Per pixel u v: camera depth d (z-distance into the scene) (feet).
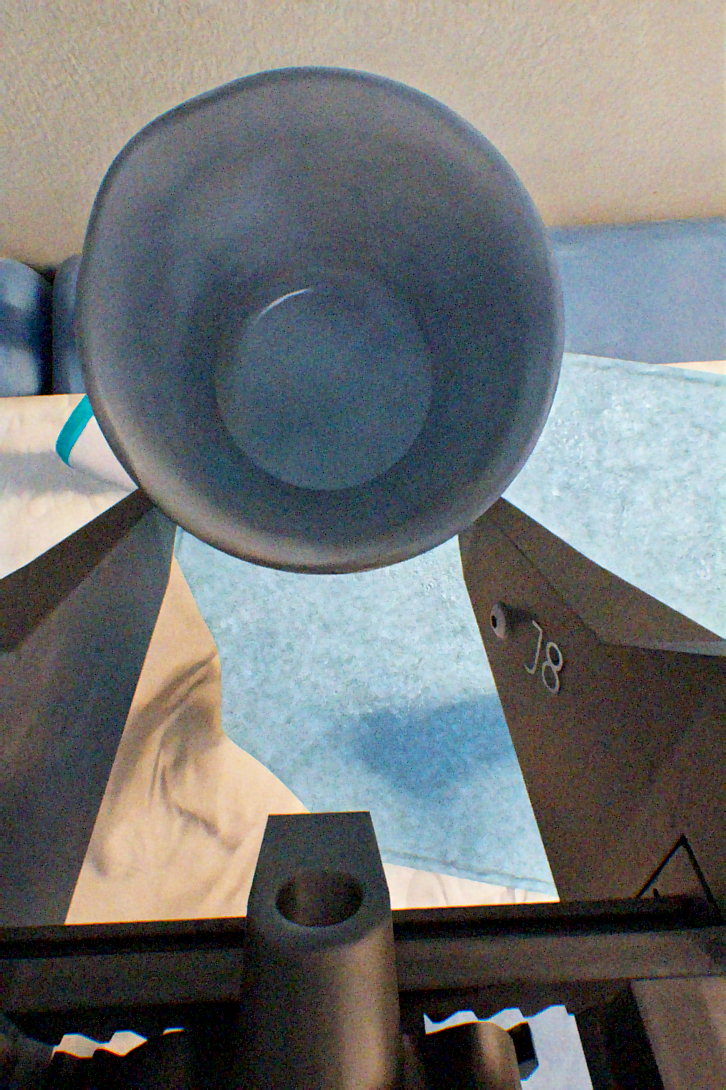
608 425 1.322
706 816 0.195
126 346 0.330
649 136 1.253
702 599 1.289
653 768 0.225
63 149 1.220
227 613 1.315
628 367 1.330
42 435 1.363
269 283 0.571
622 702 0.240
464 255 0.380
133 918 1.263
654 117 1.201
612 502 1.309
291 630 1.309
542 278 0.307
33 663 0.248
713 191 1.449
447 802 1.273
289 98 0.292
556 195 1.438
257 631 1.310
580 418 1.324
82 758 0.297
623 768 0.244
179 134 0.291
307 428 0.608
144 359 0.361
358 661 1.300
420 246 0.429
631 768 0.239
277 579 1.317
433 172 0.326
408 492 0.432
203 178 0.325
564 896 0.305
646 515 1.305
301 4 0.934
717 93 1.146
